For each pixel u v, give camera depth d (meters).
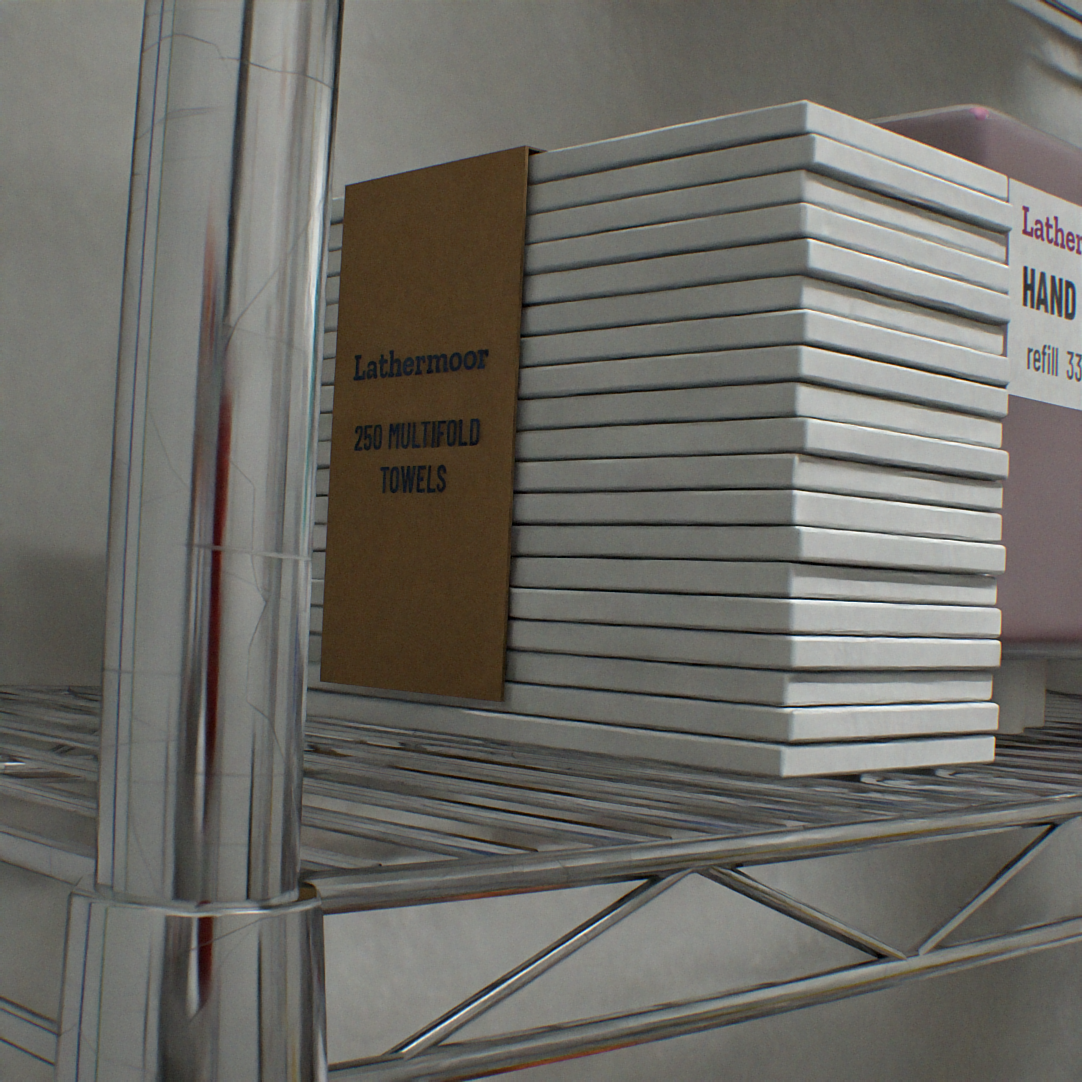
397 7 0.681
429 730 0.441
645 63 0.779
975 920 0.970
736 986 0.825
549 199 0.423
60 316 0.582
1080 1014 1.059
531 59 0.731
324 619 0.470
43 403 0.578
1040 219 0.498
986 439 0.413
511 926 0.725
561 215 0.419
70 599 0.585
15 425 0.571
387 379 0.457
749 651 0.370
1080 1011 1.059
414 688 0.442
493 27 0.716
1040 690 0.555
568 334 0.415
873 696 0.384
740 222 0.378
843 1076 0.886
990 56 0.980
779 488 0.370
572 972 0.750
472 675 0.427
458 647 0.431
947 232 0.403
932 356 0.395
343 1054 0.664
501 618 0.421
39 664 0.577
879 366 0.382
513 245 0.425
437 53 0.695
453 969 0.703
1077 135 1.049
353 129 0.667
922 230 0.396
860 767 0.379
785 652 0.363
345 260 0.473
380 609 0.454
